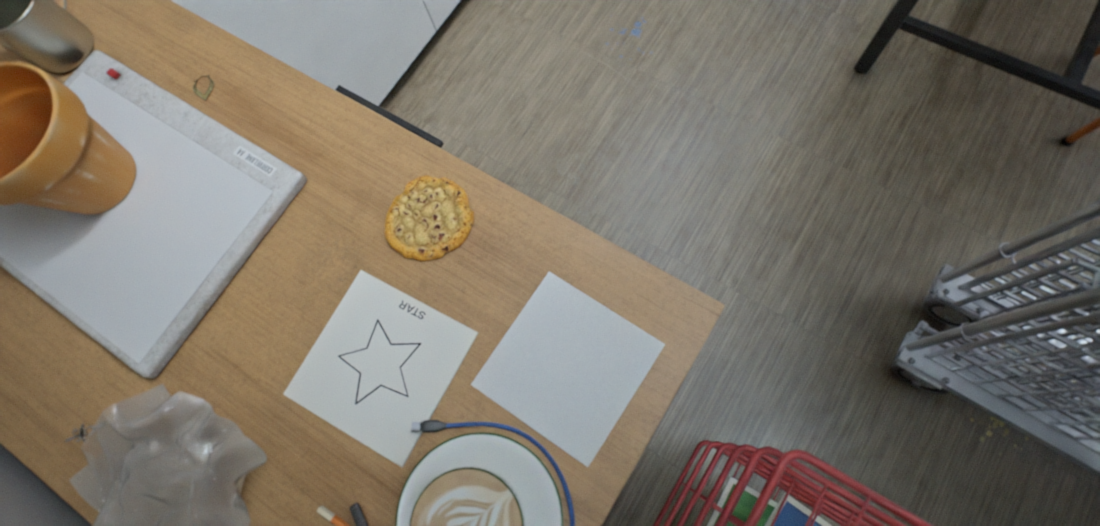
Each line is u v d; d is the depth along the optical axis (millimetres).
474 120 1703
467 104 1721
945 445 1337
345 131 681
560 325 588
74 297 625
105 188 622
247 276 637
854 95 1622
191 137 674
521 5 1812
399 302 610
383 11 1464
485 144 1676
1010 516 1283
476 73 1751
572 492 542
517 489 537
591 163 1629
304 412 586
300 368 598
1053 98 1568
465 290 610
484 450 547
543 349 583
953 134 1562
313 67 1354
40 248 647
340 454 571
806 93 1636
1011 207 1489
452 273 617
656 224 1559
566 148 1649
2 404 617
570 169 1629
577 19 1778
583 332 584
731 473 1360
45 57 709
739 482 570
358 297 616
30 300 651
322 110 693
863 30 1681
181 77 726
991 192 1505
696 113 1647
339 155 672
